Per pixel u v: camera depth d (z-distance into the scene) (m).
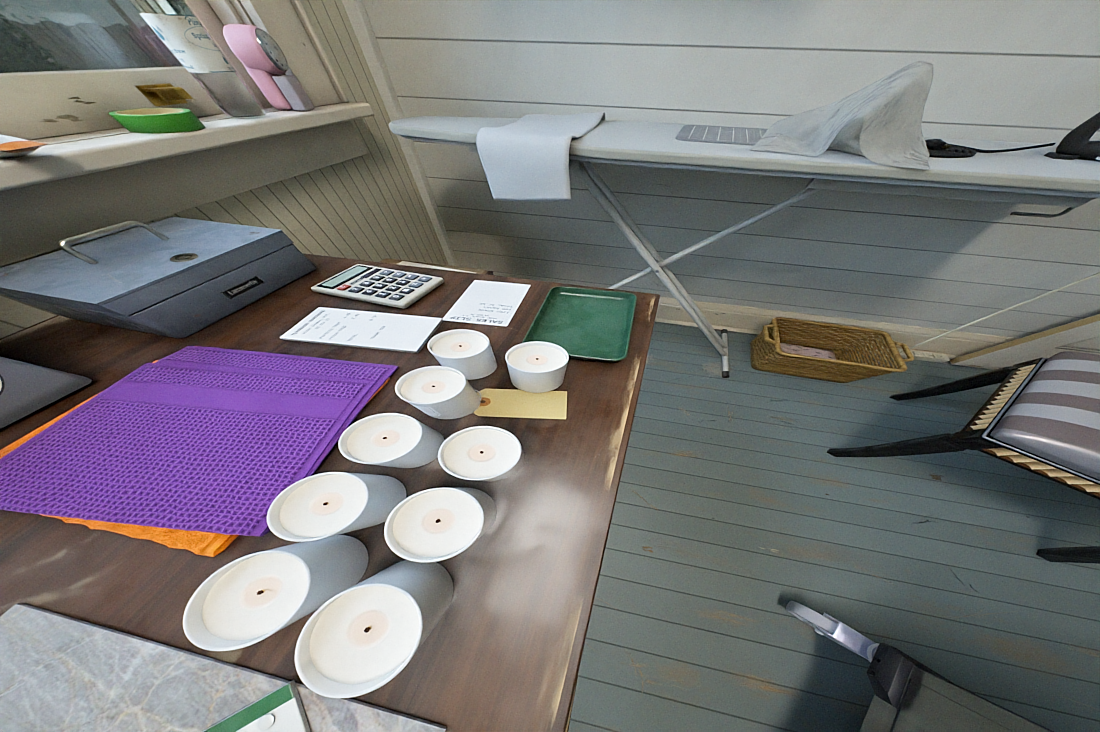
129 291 0.312
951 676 0.639
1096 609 0.721
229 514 0.225
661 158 0.502
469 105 0.754
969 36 0.521
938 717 0.452
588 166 0.685
